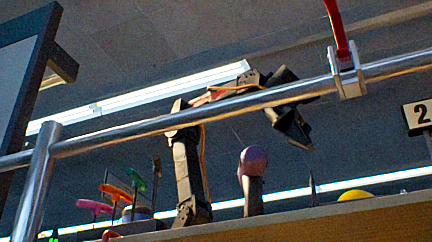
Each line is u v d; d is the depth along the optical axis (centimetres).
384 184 613.7
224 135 506.0
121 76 417.9
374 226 66.2
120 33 368.8
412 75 411.1
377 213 61.7
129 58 395.5
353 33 326.3
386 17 315.4
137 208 108.4
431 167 498.1
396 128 490.0
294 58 393.2
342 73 64.4
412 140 512.1
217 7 343.9
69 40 377.0
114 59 396.8
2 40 134.3
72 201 674.7
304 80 66.9
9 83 119.0
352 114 467.5
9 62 125.3
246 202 84.8
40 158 82.7
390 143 518.1
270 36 370.1
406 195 59.5
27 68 118.0
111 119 480.8
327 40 332.9
